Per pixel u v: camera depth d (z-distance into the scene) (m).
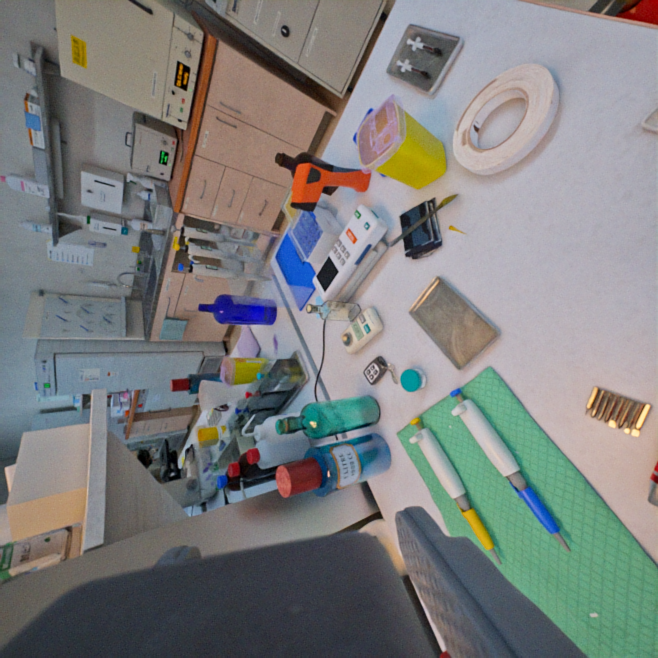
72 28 1.374
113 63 1.487
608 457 0.361
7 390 3.509
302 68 1.693
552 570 0.400
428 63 0.574
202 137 1.837
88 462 0.504
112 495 0.549
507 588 0.067
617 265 0.360
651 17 0.637
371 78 0.697
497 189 0.469
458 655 0.068
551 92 0.399
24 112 1.883
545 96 0.404
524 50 0.449
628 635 0.348
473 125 0.483
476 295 0.489
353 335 0.679
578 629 0.380
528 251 0.432
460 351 0.504
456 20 0.536
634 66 0.361
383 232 0.610
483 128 0.489
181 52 1.540
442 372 0.532
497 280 0.464
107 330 2.792
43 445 0.506
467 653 0.064
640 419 0.339
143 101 1.624
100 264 2.763
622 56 0.369
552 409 0.404
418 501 0.561
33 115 1.769
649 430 0.337
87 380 2.879
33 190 2.050
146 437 4.291
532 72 0.418
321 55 1.681
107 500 0.541
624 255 0.356
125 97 1.588
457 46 0.519
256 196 2.258
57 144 1.964
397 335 0.614
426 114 0.576
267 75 1.726
